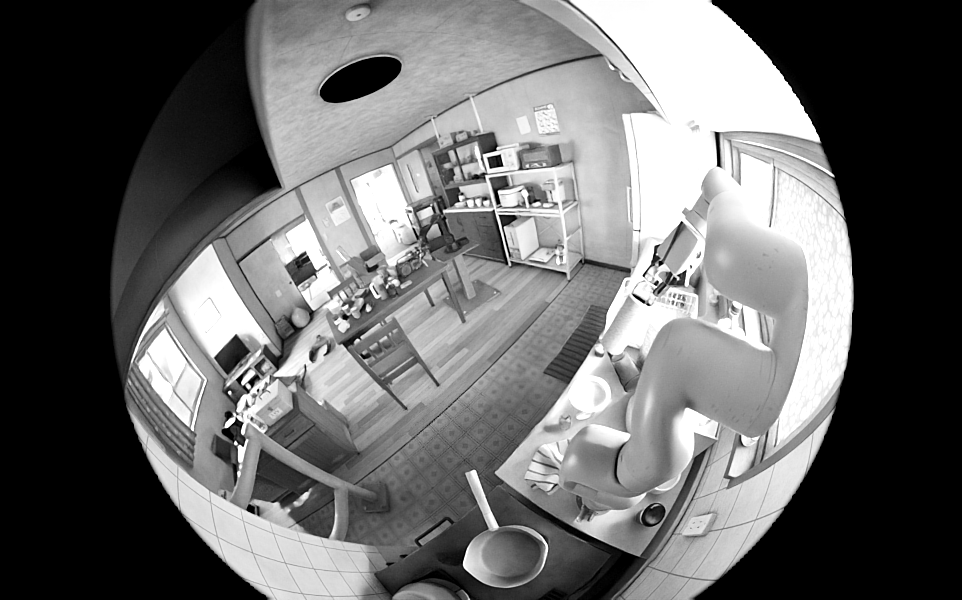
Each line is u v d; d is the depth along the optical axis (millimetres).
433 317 2736
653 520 235
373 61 725
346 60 639
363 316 1781
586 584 208
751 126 151
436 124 3032
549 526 383
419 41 732
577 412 658
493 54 1139
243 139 102
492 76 1683
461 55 1069
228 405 1808
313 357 2713
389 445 1476
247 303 2512
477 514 461
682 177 1001
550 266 2683
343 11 245
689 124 577
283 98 627
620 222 2134
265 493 761
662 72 97
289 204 3162
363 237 4439
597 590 166
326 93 806
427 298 2873
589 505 342
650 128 966
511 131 2354
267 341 2726
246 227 2632
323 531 783
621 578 154
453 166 3211
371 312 1796
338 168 3614
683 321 157
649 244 1316
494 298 2715
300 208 3345
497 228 2989
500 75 1686
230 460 1051
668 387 136
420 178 4130
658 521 224
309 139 1512
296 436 1008
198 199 87
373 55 713
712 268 141
